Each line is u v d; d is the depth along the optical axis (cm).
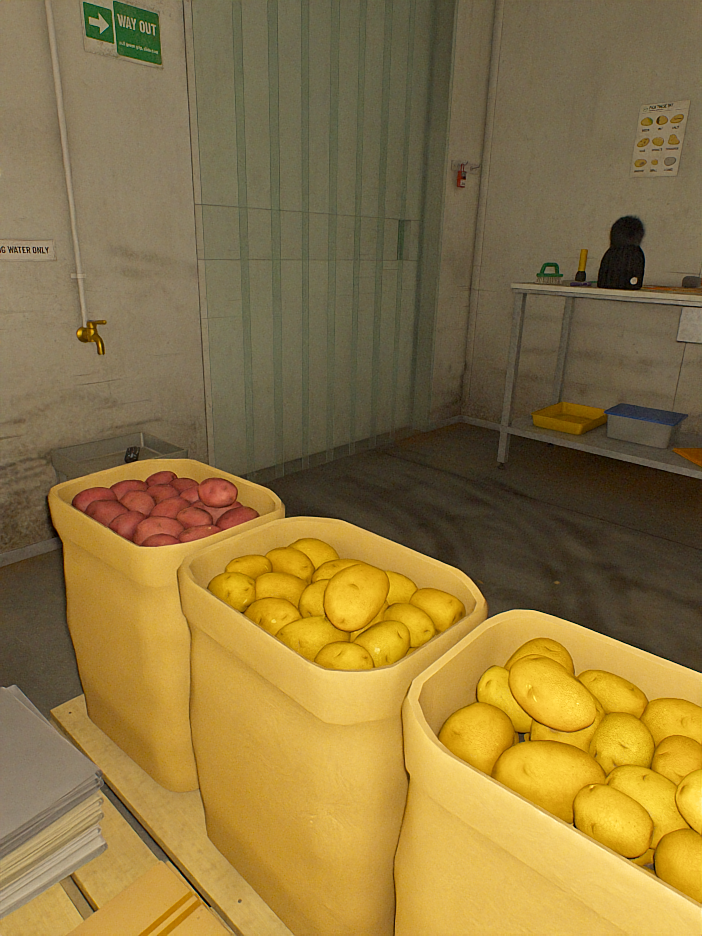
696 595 199.5
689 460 258.8
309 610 78.3
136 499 107.5
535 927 52.5
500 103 327.2
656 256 293.7
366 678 63.5
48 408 203.5
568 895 49.2
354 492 274.4
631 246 249.8
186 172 218.2
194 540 95.2
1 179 178.0
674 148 278.3
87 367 209.6
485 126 335.6
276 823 78.1
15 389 194.7
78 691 149.6
